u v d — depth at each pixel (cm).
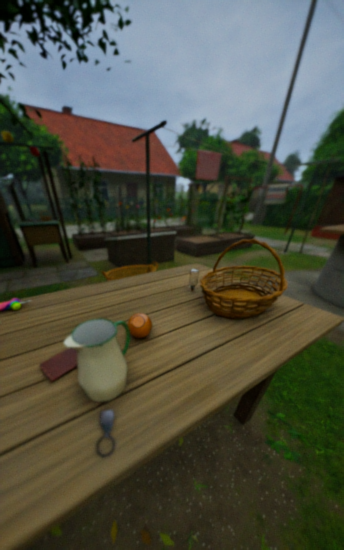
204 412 37.7
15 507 26.2
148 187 207.2
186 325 64.2
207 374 45.8
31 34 140.5
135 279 99.9
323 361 145.6
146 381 44.5
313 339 57.2
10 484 28.3
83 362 34.6
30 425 35.7
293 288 262.3
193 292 85.8
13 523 24.9
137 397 40.6
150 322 55.3
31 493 27.4
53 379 43.7
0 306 70.3
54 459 31.0
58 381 44.3
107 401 40.3
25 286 272.9
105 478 28.9
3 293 253.6
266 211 837.3
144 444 32.8
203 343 55.6
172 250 372.1
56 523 26.2
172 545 68.5
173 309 72.7
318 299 233.7
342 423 105.6
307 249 461.2
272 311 71.1
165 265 355.7
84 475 29.2
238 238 447.1
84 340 39.2
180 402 39.6
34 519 25.2
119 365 37.7
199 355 51.8
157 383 43.7
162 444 33.0
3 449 32.3
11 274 316.1
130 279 99.9
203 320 66.1
